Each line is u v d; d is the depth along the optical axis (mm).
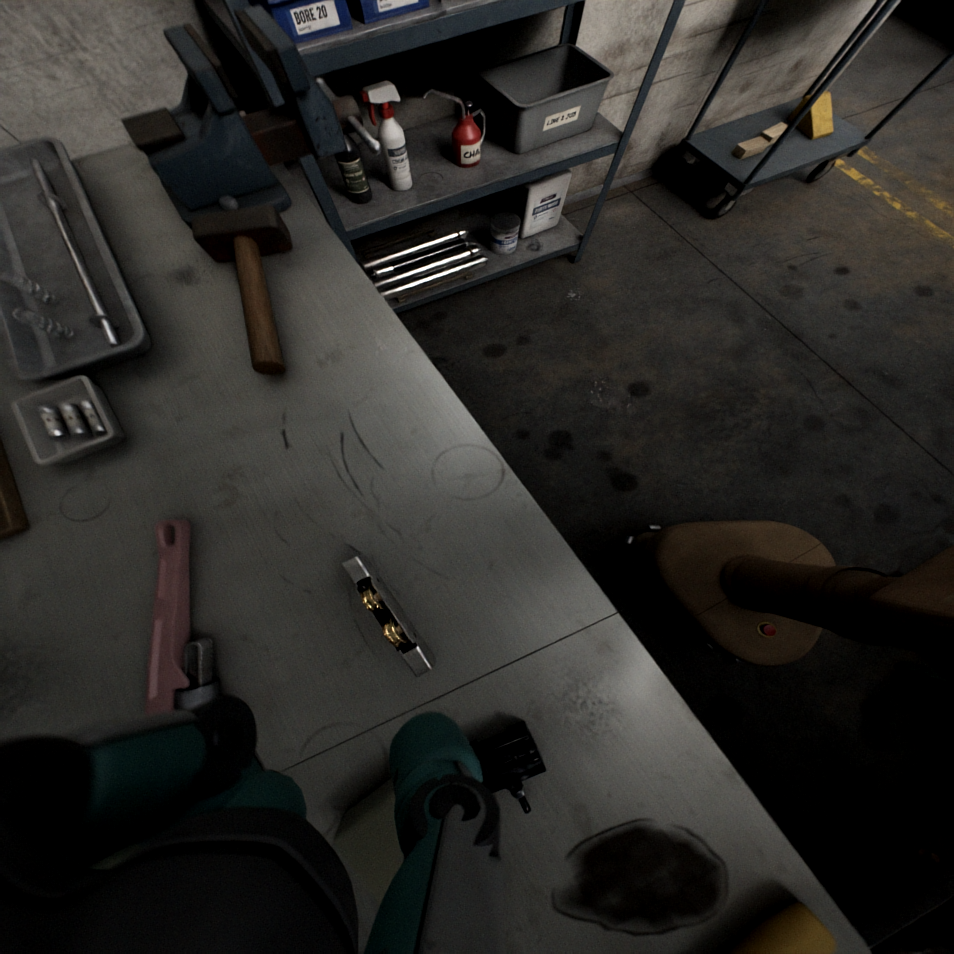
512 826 262
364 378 375
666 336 1409
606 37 1062
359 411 364
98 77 753
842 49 1355
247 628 305
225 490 342
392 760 110
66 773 54
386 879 233
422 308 1473
